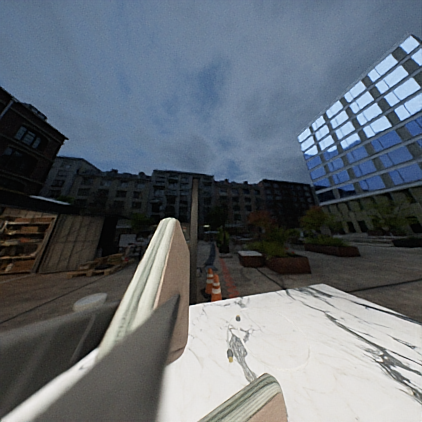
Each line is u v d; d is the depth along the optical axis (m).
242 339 0.264
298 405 0.165
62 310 1.385
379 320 0.315
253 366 0.213
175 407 0.165
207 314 0.351
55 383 0.194
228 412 0.101
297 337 0.269
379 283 1.916
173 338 0.075
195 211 0.809
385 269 2.572
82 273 2.471
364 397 0.171
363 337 0.266
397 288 1.744
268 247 3.092
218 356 0.232
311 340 0.261
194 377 0.199
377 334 0.273
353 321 0.313
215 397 0.174
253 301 0.411
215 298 1.412
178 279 0.107
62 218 3.156
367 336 0.268
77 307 1.184
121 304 0.057
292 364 0.215
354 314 0.339
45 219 3.144
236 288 1.841
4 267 2.734
